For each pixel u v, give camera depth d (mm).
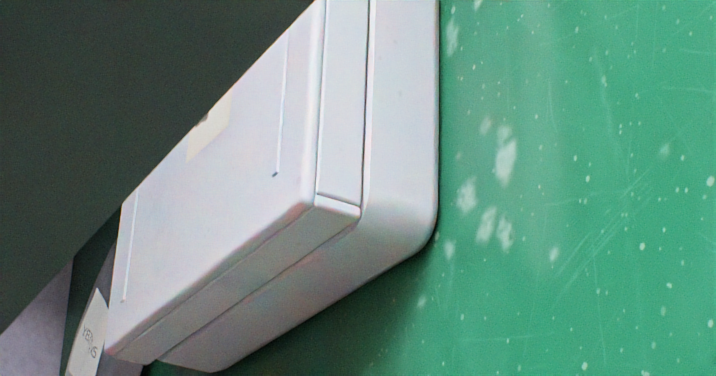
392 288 292
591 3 253
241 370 353
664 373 205
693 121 216
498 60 278
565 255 238
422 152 284
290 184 268
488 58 282
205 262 299
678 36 226
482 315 257
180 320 324
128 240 355
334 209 265
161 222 336
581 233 235
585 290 230
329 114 274
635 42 236
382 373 285
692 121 216
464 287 265
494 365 248
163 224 334
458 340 262
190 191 322
